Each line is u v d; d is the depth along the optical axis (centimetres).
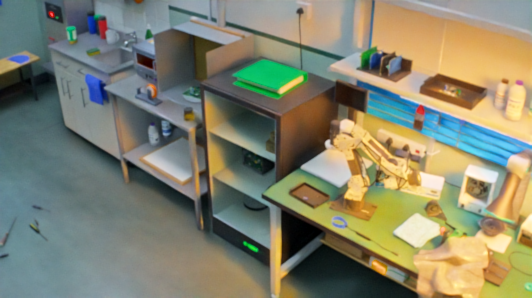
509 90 229.0
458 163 289.1
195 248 359.9
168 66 367.2
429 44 272.6
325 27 311.8
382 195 281.4
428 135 288.3
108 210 392.4
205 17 375.1
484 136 266.1
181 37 366.9
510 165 230.6
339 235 256.7
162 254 354.4
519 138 229.2
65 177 427.0
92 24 452.9
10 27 524.3
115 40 437.1
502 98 238.0
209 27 356.5
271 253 306.0
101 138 439.5
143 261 348.4
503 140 260.3
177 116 343.2
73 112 456.6
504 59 248.9
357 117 323.0
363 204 271.5
